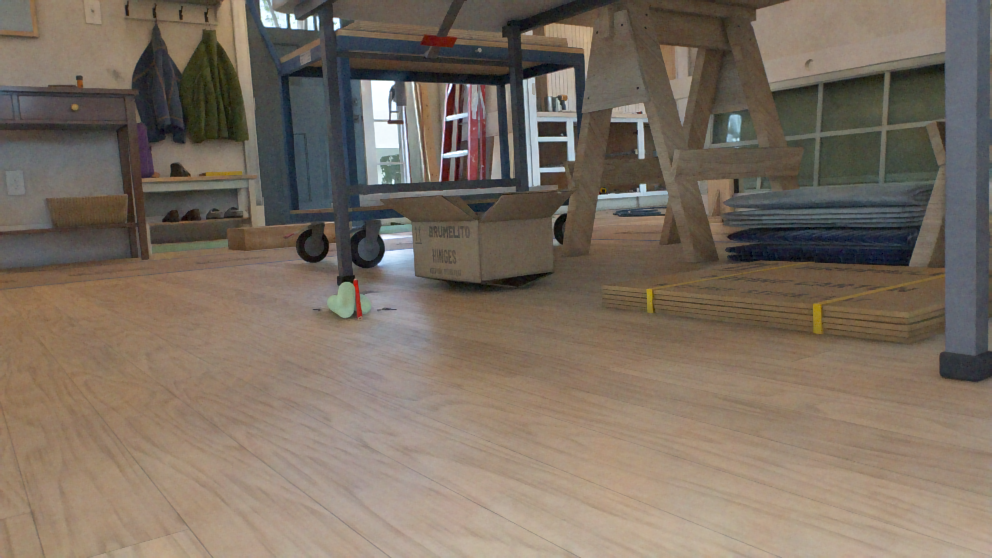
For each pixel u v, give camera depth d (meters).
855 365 0.849
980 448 0.577
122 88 3.876
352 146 2.377
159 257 3.800
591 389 0.813
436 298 1.626
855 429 0.636
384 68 2.965
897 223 1.675
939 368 0.781
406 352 1.068
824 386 0.772
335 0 1.805
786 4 4.040
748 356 0.923
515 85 2.259
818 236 1.799
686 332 1.094
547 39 2.841
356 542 0.480
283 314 1.519
